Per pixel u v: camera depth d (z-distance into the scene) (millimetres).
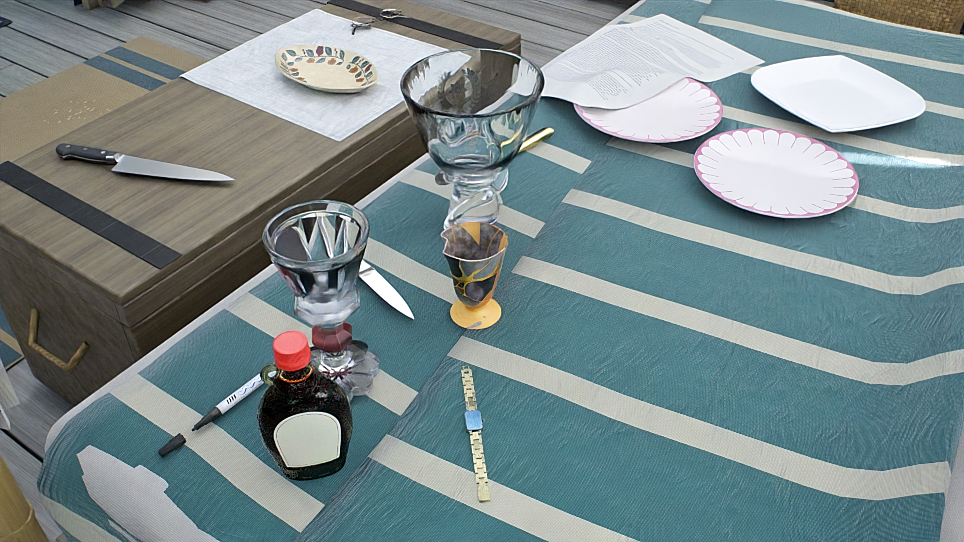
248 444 853
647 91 1356
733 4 1646
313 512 792
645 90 1358
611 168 1218
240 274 1378
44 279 1332
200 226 1312
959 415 803
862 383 903
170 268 1251
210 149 1478
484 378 915
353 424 872
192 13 3018
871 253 1068
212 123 1545
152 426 868
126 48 2800
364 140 1514
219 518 788
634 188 1180
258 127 1532
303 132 1518
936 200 1144
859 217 1126
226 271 1349
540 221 1129
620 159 1236
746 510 787
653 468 825
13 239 1325
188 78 1671
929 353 894
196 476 821
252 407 890
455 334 970
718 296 1012
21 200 1369
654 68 1440
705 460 831
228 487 812
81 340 1379
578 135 1291
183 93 1631
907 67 1450
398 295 1003
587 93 1337
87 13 3034
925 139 1274
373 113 1564
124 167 1420
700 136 1283
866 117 1308
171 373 927
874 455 819
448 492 806
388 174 1610
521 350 946
